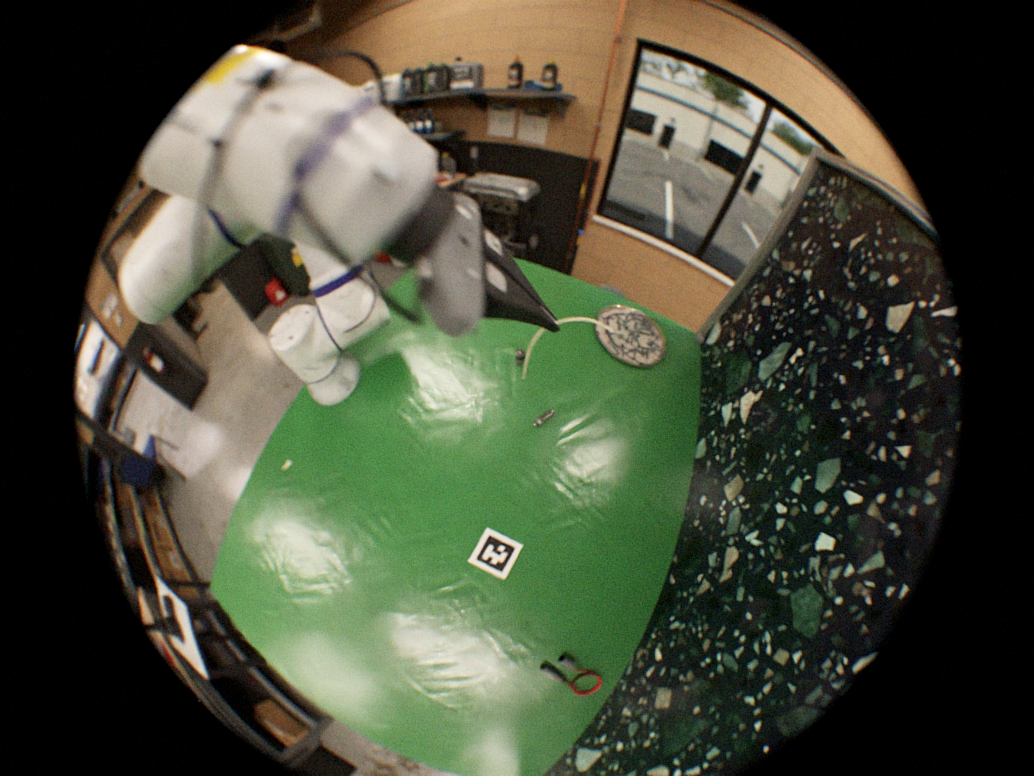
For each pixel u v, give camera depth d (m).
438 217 0.136
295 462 0.614
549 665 0.424
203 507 1.027
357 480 0.621
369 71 0.911
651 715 0.210
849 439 0.195
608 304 1.015
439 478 0.651
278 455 0.613
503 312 0.208
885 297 0.117
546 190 1.706
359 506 0.588
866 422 0.163
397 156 0.088
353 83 1.011
